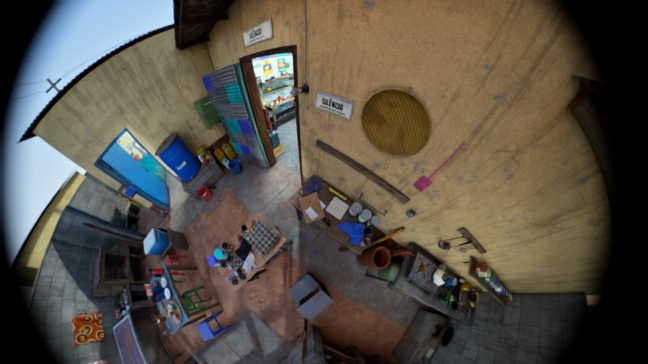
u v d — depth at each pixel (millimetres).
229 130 1899
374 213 1225
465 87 154
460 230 458
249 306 1129
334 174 1273
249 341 738
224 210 2004
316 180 1477
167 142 1127
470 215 372
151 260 1020
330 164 1206
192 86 1175
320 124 930
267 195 2210
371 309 1112
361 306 1171
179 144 1318
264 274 1470
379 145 679
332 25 307
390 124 554
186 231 1649
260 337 820
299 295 1164
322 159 1238
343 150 964
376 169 851
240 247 1026
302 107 913
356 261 1599
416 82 309
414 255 870
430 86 274
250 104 1394
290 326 1002
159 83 639
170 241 1119
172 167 1317
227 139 2592
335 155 1040
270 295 1285
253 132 1720
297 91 686
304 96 814
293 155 2758
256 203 2115
